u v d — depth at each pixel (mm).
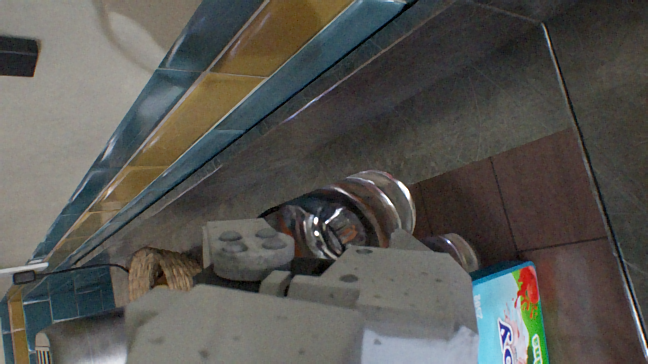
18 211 515
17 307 1939
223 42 256
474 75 331
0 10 191
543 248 301
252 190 593
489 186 328
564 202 288
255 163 476
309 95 337
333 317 70
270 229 127
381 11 262
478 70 328
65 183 450
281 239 118
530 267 302
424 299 94
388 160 403
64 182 446
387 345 90
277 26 253
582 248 282
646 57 249
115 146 381
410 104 379
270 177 556
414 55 293
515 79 307
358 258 118
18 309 1939
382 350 91
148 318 71
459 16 254
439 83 355
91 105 296
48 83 257
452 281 105
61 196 494
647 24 248
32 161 371
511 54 308
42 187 446
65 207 548
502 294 279
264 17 242
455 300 96
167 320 66
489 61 321
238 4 225
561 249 292
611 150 266
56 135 330
